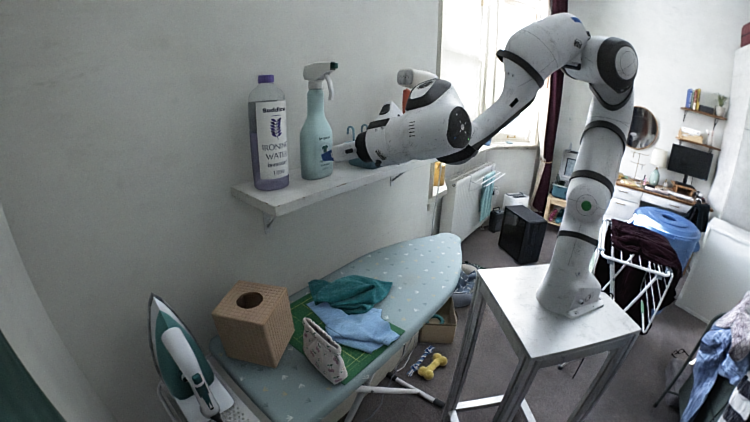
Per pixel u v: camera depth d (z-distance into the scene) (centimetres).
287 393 57.1
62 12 30.3
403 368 163.9
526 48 51.5
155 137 51.9
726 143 199.0
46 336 33.2
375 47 94.1
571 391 139.4
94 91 39.7
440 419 132.3
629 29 244.3
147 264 55.8
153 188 54.1
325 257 101.2
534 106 316.6
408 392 133.1
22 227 33.4
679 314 182.8
